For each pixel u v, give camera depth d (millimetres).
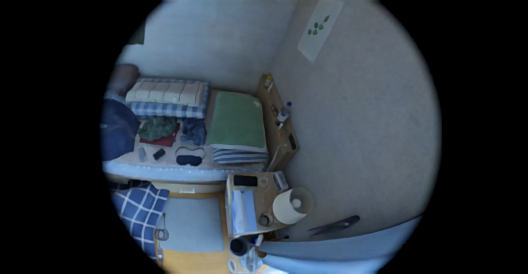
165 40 944
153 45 929
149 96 865
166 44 977
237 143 878
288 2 940
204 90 1196
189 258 761
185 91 1019
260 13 992
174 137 920
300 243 577
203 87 1136
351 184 515
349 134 548
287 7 977
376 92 429
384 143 400
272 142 1079
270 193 863
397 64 337
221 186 1084
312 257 401
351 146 535
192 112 1026
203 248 853
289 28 1099
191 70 1266
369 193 431
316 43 753
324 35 682
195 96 1008
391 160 370
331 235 563
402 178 324
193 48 1100
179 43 1017
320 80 732
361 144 490
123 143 662
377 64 413
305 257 438
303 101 884
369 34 421
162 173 798
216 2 833
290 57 1070
